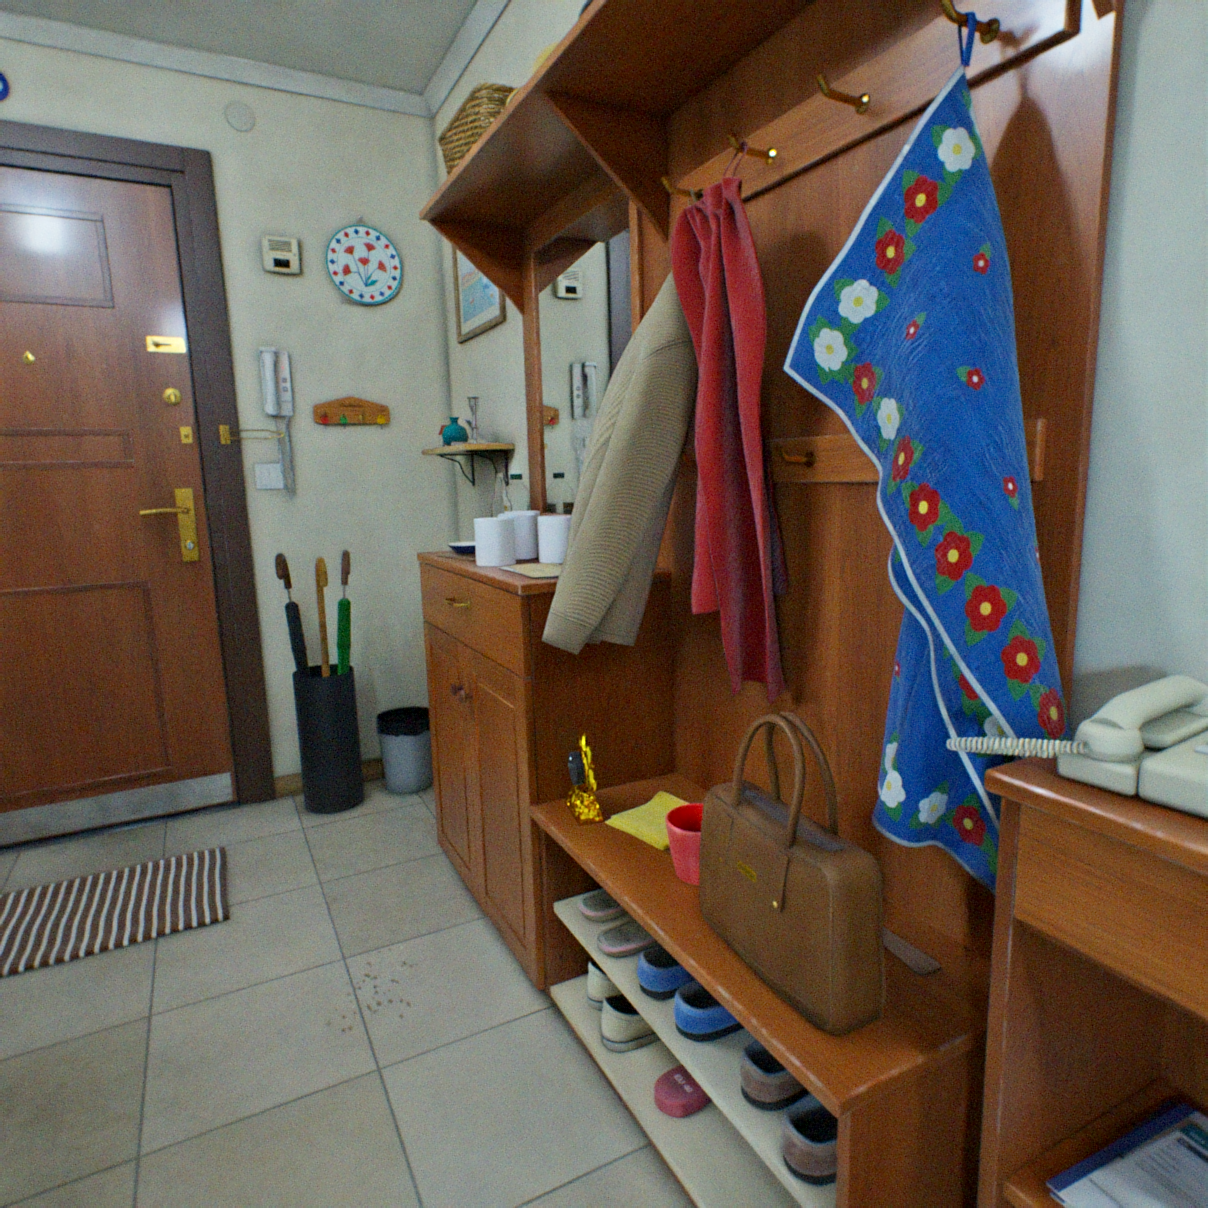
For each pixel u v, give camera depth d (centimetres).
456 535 299.6
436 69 252.0
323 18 222.8
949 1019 91.3
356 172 266.4
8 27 218.7
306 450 270.8
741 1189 113.8
